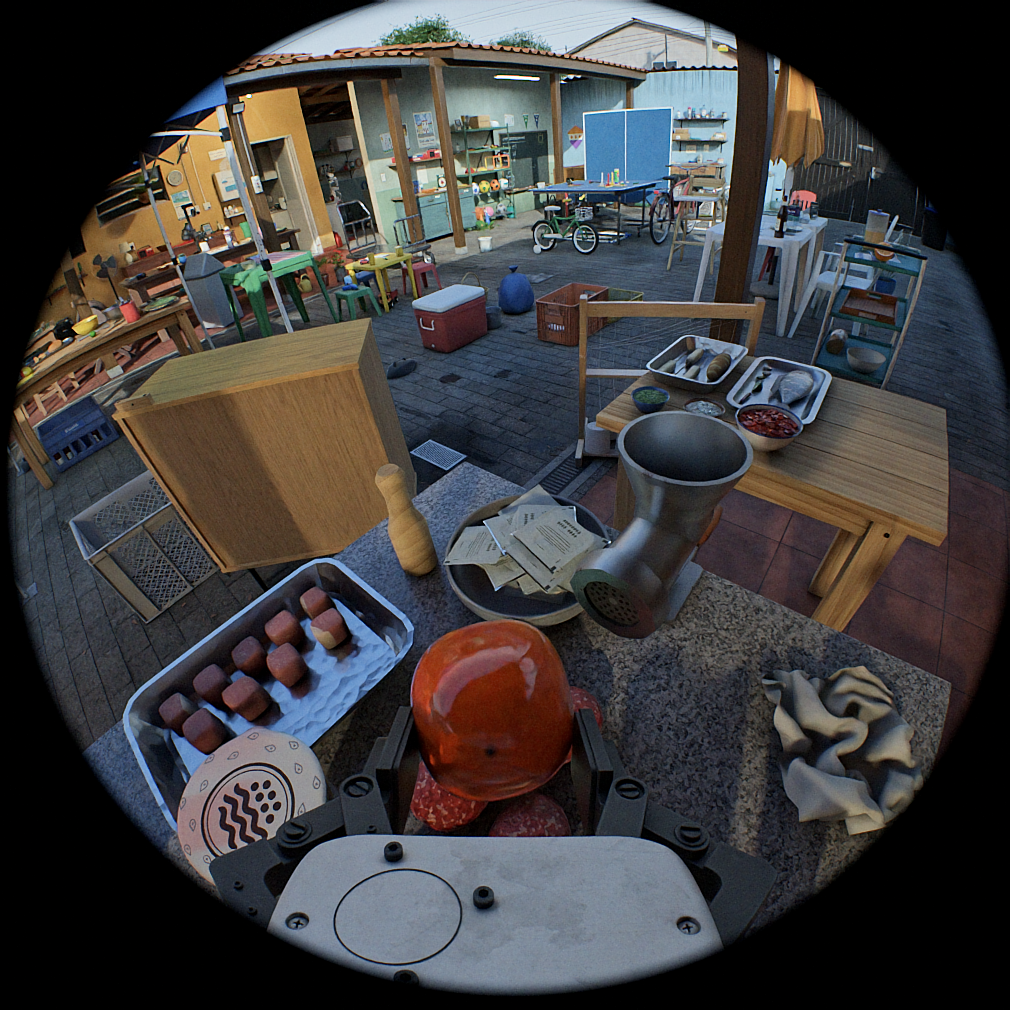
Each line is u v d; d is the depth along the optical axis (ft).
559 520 1.755
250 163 14.235
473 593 1.768
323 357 4.054
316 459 4.453
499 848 0.330
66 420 9.426
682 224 20.204
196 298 15.407
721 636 1.566
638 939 0.240
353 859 0.309
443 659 0.559
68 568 6.406
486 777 0.470
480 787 0.475
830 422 3.317
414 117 22.026
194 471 4.277
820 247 12.295
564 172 26.070
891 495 2.633
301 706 1.496
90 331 9.157
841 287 8.415
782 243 9.231
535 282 15.844
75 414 9.574
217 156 19.815
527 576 1.680
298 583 1.803
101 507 5.536
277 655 1.535
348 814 0.383
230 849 0.758
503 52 16.962
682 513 1.248
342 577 1.795
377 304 14.280
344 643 1.688
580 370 6.651
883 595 4.769
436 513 2.228
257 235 7.109
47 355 8.285
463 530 1.918
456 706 0.493
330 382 3.972
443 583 1.879
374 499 4.902
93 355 8.488
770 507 6.085
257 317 11.801
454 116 23.809
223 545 4.946
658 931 0.247
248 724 1.449
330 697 1.517
